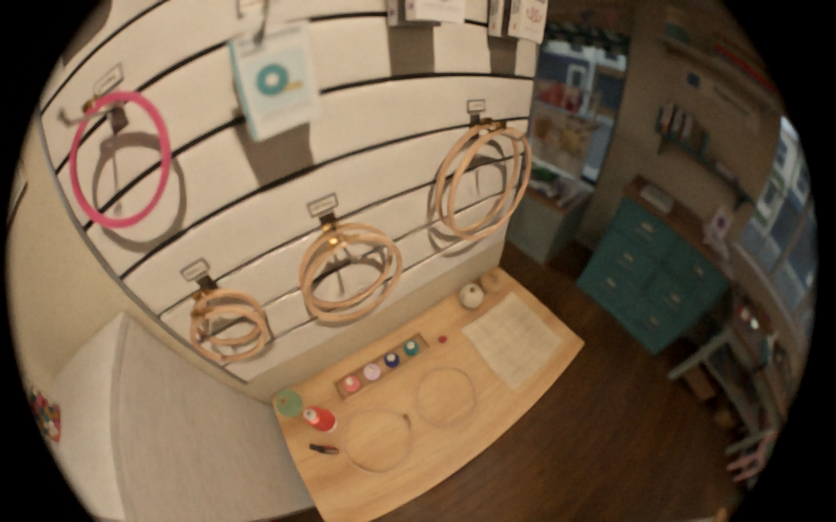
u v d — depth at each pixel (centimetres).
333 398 58.8
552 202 164.8
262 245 32.6
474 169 49.9
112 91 6.9
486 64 33.6
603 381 119.0
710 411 65.9
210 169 21.9
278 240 33.8
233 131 21.2
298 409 52.7
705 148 68.0
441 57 29.2
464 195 52.6
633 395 105.8
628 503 55.6
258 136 18.5
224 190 24.6
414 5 17.0
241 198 27.5
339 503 38.7
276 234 33.1
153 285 23.0
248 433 41.1
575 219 181.7
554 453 95.9
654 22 46.6
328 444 49.7
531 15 22.3
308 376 63.8
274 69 14.9
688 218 91.3
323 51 21.1
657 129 92.8
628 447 83.0
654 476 59.8
